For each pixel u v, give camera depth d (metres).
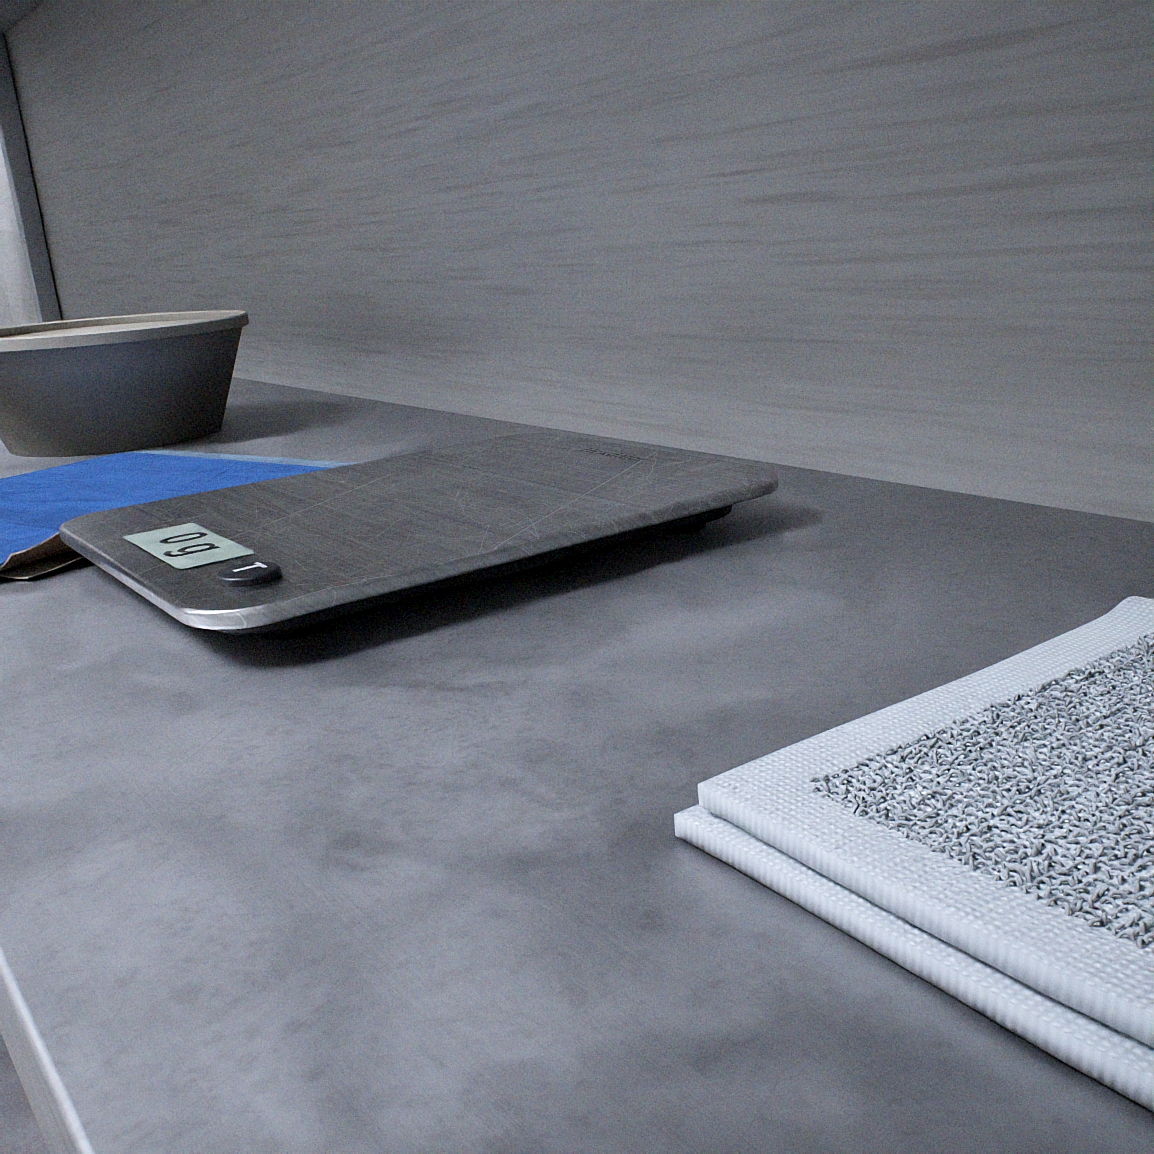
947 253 0.434
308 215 0.867
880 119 0.445
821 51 0.461
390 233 0.773
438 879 0.206
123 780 0.255
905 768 0.212
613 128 0.570
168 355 0.678
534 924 0.191
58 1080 0.164
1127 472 0.397
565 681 0.292
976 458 0.444
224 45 0.920
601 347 0.616
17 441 0.693
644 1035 0.163
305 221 0.873
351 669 0.311
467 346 0.726
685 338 0.561
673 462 0.455
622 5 0.546
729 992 0.171
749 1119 0.147
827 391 0.496
